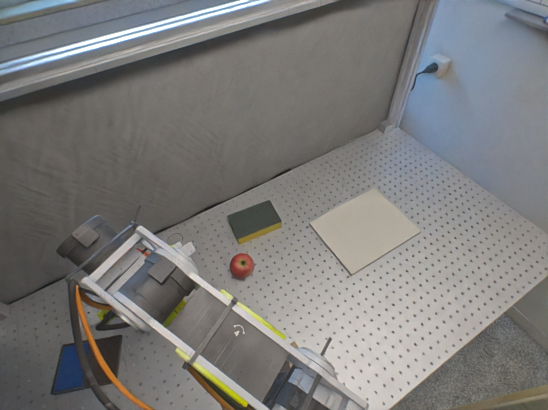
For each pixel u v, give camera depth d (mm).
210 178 966
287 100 922
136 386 729
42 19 1184
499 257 895
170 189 904
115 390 726
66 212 775
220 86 768
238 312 320
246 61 759
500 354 1388
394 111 1197
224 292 327
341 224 972
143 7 1322
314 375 325
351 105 1088
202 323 310
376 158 1164
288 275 886
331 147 1188
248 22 651
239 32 703
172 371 746
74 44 560
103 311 443
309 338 779
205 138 852
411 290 845
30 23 1173
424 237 949
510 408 547
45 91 585
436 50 1217
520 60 990
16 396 727
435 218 987
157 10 1372
